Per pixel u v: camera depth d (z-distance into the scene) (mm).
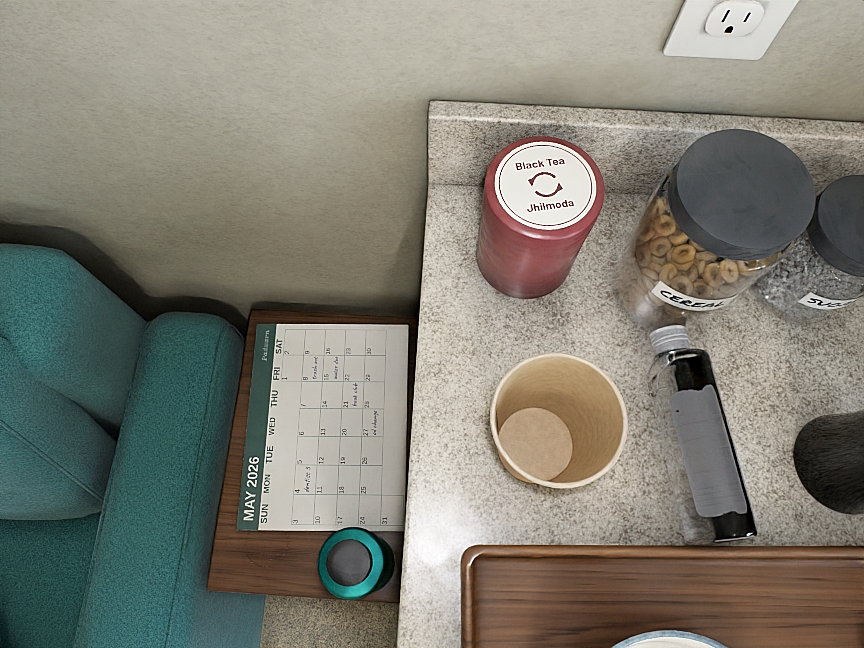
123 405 886
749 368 559
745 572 496
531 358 447
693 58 476
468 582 469
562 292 583
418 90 526
